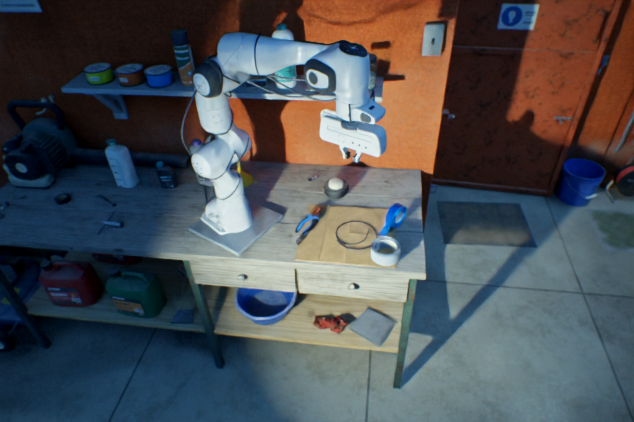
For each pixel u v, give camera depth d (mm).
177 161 2152
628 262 2790
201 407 2169
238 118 2122
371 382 2236
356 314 2198
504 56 2791
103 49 2000
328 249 1746
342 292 1802
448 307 2574
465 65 2879
